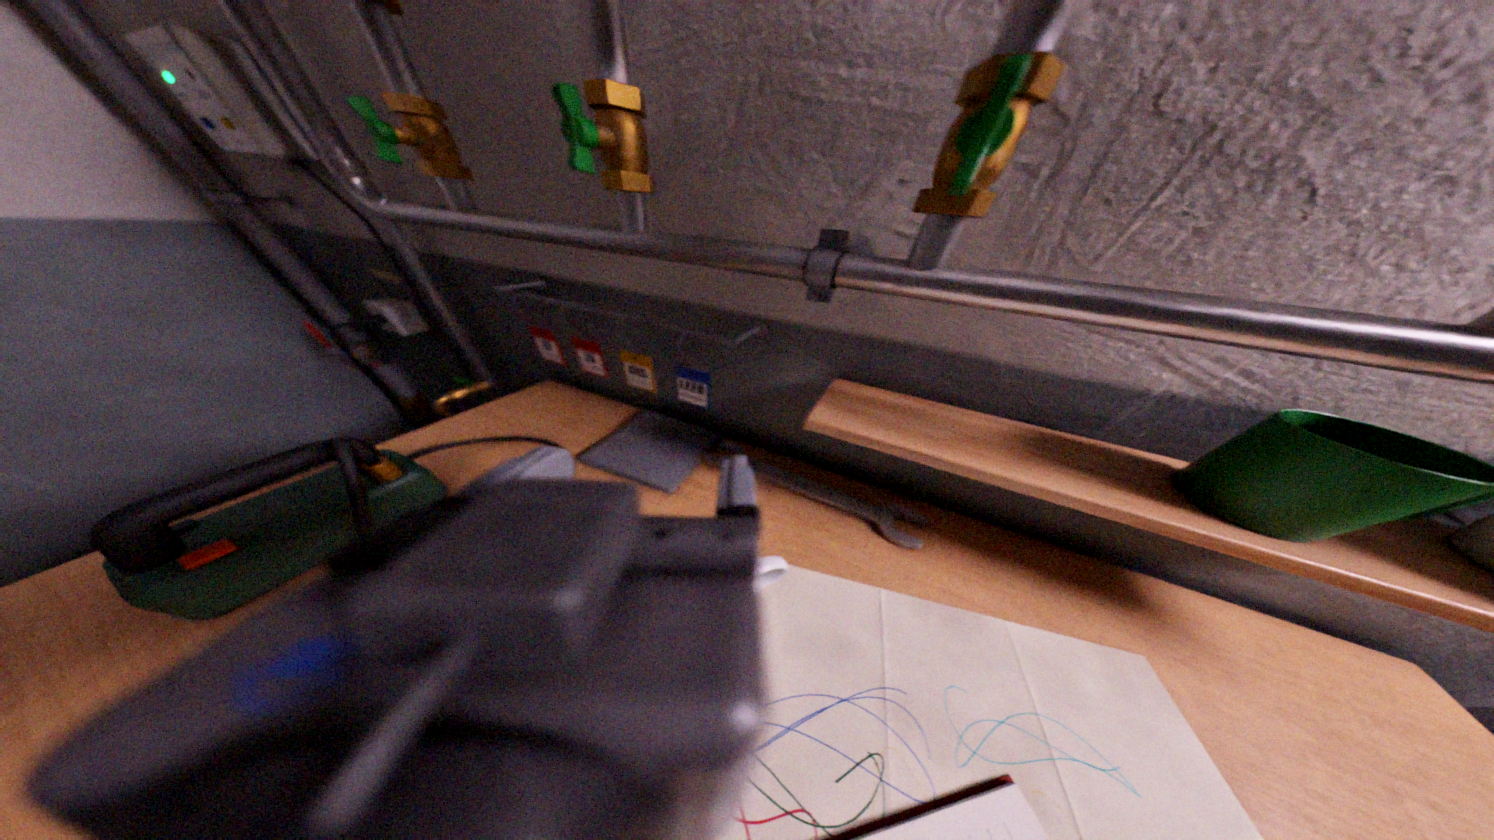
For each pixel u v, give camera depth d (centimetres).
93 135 55.2
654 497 40.1
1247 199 18.7
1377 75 15.1
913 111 21.9
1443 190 16.2
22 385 58.2
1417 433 21.7
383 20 23.9
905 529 38.8
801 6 21.0
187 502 23.8
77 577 27.7
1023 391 30.3
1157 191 19.8
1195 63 16.7
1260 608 34.2
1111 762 22.6
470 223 32.1
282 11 37.7
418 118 27.2
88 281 59.4
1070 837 19.6
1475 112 14.7
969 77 14.2
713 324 40.5
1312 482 18.8
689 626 6.1
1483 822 21.5
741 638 6.0
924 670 26.5
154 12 46.4
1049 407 30.3
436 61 33.8
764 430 49.3
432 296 57.8
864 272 20.1
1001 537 38.8
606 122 20.6
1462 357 12.9
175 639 24.6
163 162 60.8
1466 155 15.4
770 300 35.2
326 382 90.5
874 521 38.8
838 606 30.4
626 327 47.6
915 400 34.0
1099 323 17.3
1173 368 24.8
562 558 5.4
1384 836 20.7
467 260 53.3
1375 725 25.7
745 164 28.0
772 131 25.8
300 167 56.0
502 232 31.3
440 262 56.8
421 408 96.7
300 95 31.8
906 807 20.1
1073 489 23.7
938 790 20.9
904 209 25.5
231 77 42.9
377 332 91.6
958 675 26.4
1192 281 21.5
